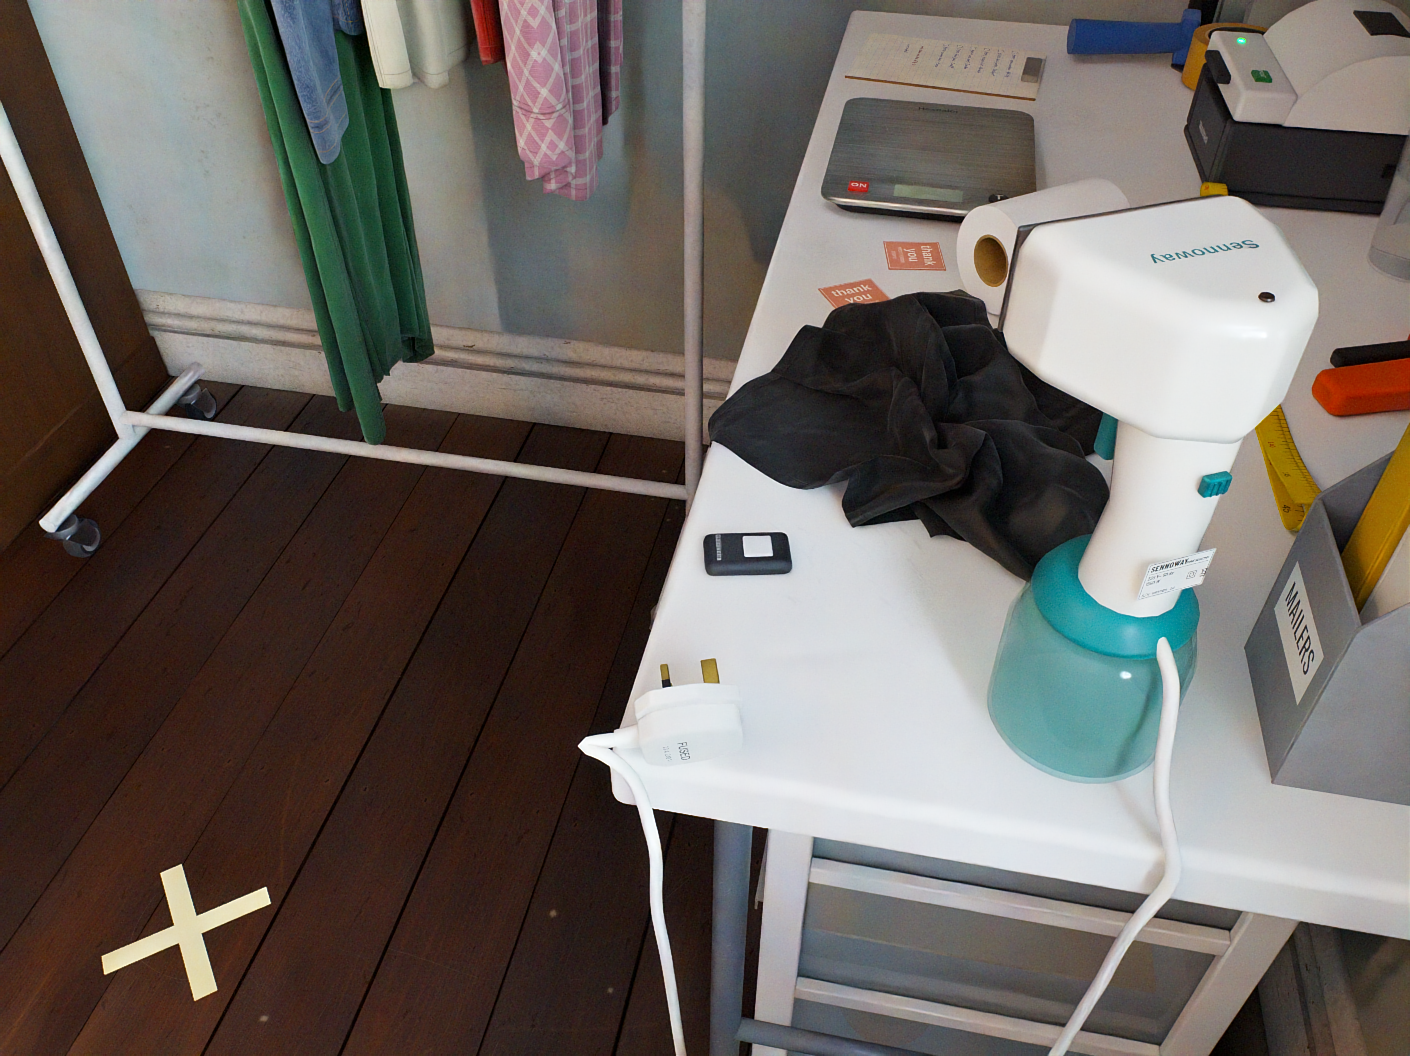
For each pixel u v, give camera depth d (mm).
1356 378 803
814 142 1147
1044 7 1442
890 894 905
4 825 1400
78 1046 1201
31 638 1630
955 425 721
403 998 1244
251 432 1750
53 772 1459
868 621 652
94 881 1344
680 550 697
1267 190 1035
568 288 1851
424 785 1451
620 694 1566
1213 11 1343
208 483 1892
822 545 700
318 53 1217
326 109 1198
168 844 1382
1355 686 518
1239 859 540
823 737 590
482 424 2022
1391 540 524
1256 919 834
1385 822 556
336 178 1359
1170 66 1314
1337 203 1033
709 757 570
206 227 1910
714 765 576
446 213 1804
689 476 1631
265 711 1536
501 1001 1242
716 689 551
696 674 621
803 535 706
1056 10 1442
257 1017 1226
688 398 1541
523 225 1791
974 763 579
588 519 1836
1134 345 431
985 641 642
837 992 1030
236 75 1718
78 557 1756
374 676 1584
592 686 1576
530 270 1843
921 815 560
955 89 1250
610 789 1450
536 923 1311
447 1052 1201
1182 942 871
